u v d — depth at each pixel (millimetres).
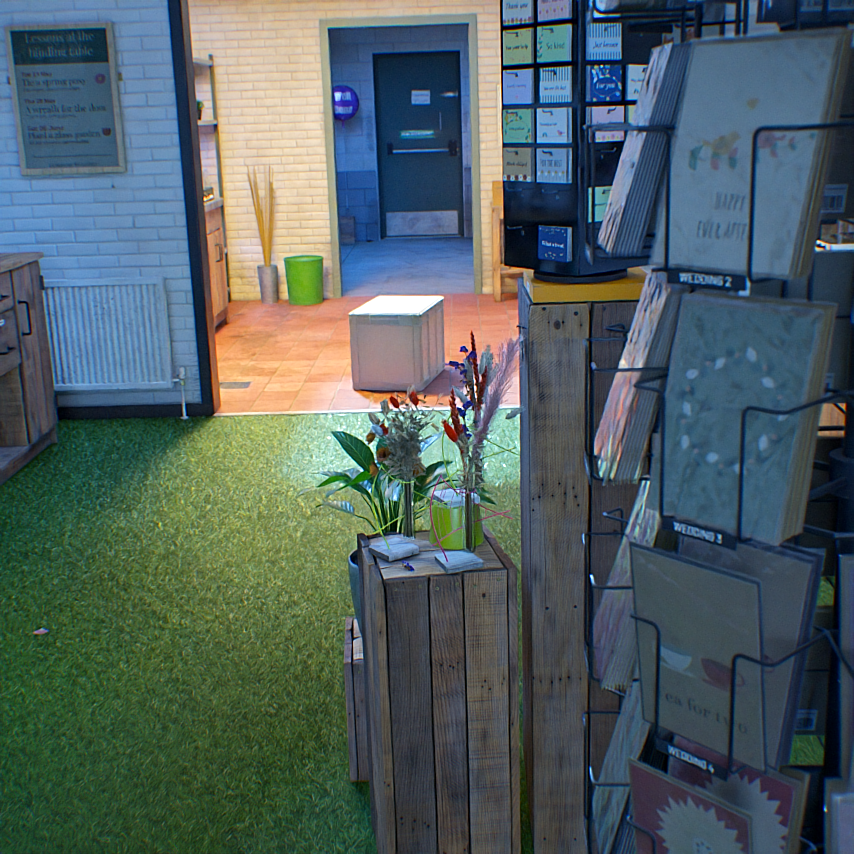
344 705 3026
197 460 5207
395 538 2265
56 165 5693
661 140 946
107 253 5811
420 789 2215
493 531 4263
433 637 2141
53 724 2978
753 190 814
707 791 1026
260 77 9181
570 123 1977
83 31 5528
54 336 5835
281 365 7126
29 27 5517
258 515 4516
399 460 2145
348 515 4467
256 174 9378
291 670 3234
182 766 2781
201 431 5748
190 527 4376
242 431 5690
